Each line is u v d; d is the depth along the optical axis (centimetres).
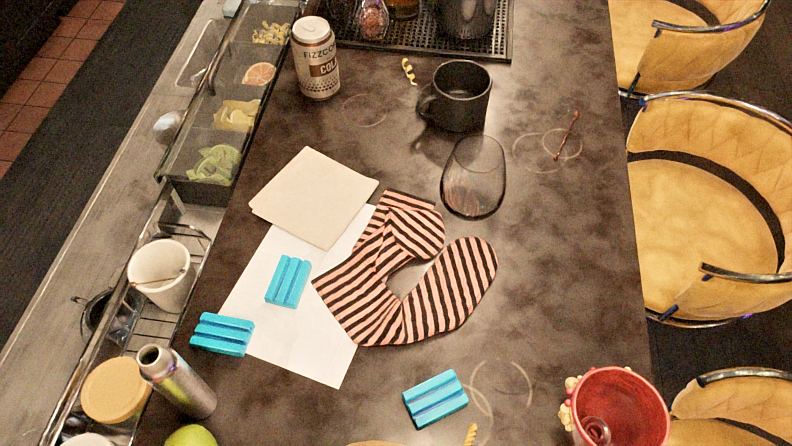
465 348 65.3
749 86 245.6
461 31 94.6
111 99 239.7
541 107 88.0
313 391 62.4
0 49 228.4
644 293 100.1
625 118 234.4
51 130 229.3
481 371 63.7
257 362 64.3
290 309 68.0
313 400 61.8
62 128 229.9
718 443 84.2
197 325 65.2
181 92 131.8
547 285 70.0
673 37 117.1
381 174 80.2
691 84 131.7
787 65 253.4
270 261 71.9
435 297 68.3
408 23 99.4
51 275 103.9
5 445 86.8
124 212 112.0
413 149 82.9
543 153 82.5
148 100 130.3
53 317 99.0
